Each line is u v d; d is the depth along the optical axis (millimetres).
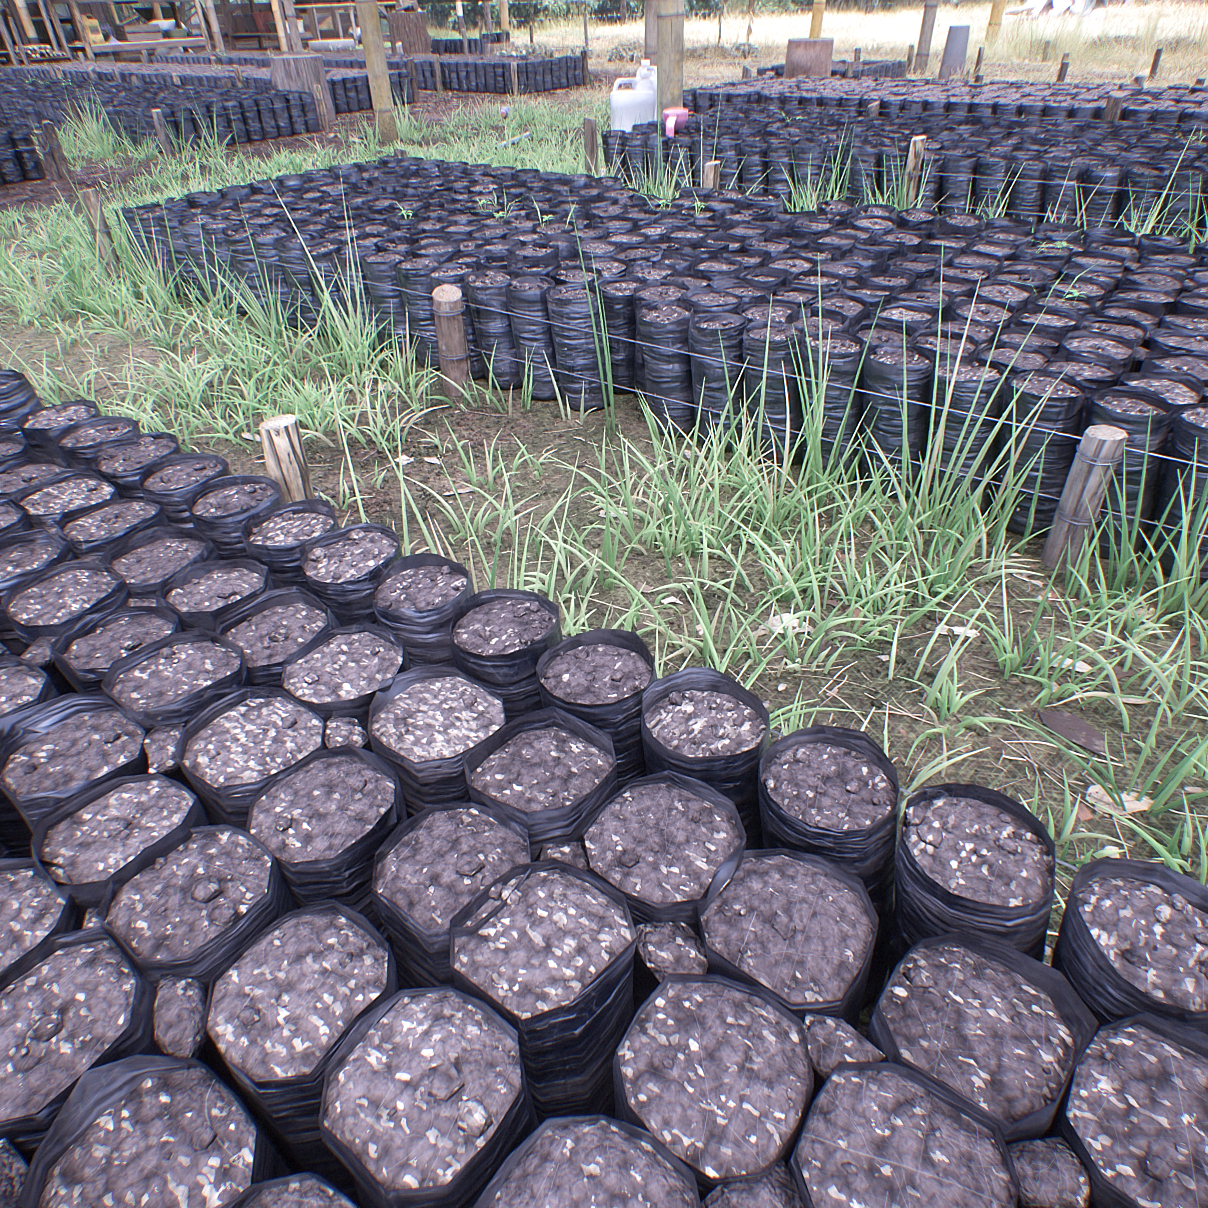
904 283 1391
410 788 565
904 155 2337
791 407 1191
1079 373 1051
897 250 1528
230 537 805
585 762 547
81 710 602
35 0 11535
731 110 3307
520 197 2025
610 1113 487
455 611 659
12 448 959
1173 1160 348
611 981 425
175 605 710
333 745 571
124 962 440
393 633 678
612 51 8233
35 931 462
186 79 5792
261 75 5570
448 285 1422
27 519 810
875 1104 373
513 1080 387
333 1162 442
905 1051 396
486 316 1436
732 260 1500
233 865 483
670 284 1397
